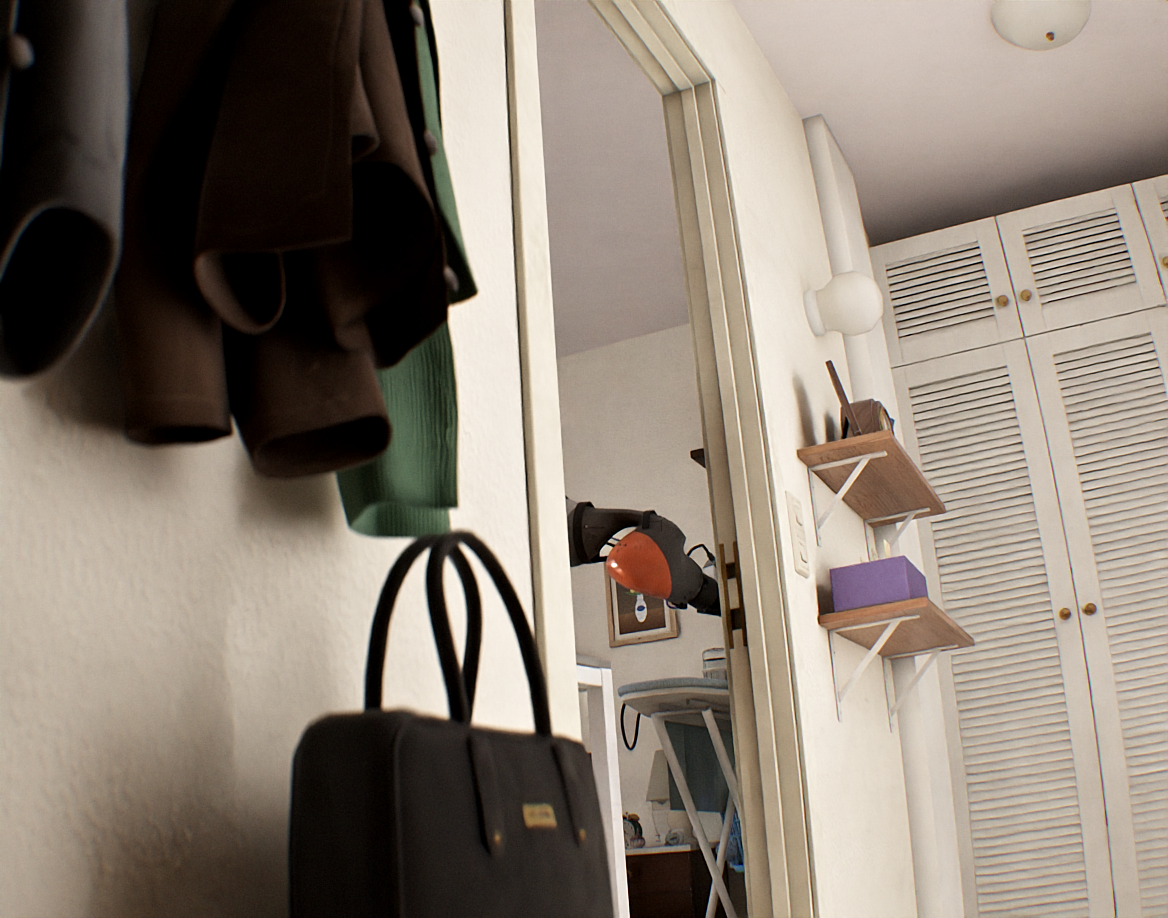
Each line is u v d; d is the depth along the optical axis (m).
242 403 0.688
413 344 0.753
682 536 2.348
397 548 0.934
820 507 2.316
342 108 0.636
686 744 2.751
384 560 0.914
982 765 2.962
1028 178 3.533
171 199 0.678
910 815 2.543
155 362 0.625
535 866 0.676
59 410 0.636
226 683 0.718
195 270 0.608
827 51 2.901
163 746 0.654
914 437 3.305
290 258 0.726
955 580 3.137
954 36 2.839
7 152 0.453
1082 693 2.881
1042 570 3.029
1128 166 3.458
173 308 0.637
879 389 2.959
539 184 1.330
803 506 2.187
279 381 0.693
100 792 0.599
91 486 0.648
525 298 1.233
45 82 0.445
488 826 0.644
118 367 0.688
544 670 1.098
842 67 2.969
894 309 3.453
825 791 1.937
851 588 2.098
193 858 0.651
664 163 3.389
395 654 0.898
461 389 1.087
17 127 0.447
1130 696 2.818
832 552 2.333
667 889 3.492
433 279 0.740
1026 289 3.234
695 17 2.308
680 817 3.731
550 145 3.262
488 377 1.141
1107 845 2.730
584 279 4.062
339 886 0.586
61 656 0.599
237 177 0.627
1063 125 3.239
